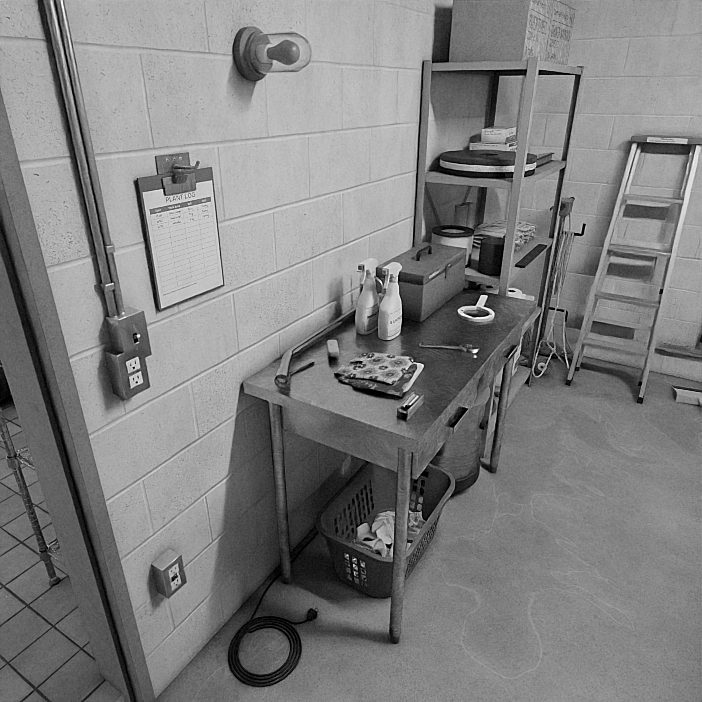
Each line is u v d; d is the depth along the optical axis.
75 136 1.036
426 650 1.816
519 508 2.435
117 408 1.291
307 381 1.661
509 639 1.853
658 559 2.171
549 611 1.953
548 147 3.461
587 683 1.715
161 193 1.244
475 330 2.017
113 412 1.284
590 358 3.806
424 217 2.581
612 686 1.707
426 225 2.623
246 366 1.677
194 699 1.669
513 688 1.701
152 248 1.257
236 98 1.388
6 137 0.939
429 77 2.205
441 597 2.006
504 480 2.611
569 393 3.364
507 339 1.985
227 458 1.701
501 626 1.898
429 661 1.781
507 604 1.979
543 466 2.708
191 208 1.330
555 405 3.235
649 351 3.200
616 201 3.371
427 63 2.189
